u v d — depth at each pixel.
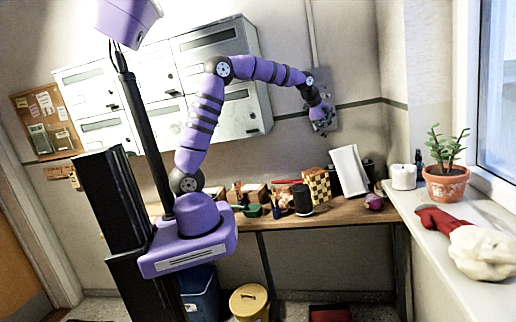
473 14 0.652
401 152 0.963
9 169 1.699
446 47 0.753
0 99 1.642
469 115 0.724
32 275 1.891
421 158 0.821
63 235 1.921
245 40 0.963
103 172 0.695
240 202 1.228
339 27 1.098
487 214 0.609
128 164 0.817
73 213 1.823
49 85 1.502
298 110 1.247
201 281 1.677
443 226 0.572
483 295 0.416
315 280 1.541
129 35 0.770
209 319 1.475
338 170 1.136
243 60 0.780
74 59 1.432
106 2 0.723
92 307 1.947
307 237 1.459
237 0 1.154
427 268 0.856
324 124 0.988
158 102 1.124
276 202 1.074
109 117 1.205
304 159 1.318
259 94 1.049
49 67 1.485
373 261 1.414
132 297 0.782
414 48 0.771
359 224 1.011
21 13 1.415
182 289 1.712
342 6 1.072
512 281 0.430
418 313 1.042
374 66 1.115
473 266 0.441
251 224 1.093
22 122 1.640
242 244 1.577
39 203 1.858
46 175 1.739
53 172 1.716
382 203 0.966
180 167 0.757
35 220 1.806
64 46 1.420
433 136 0.702
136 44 0.826
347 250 1.429
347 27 1.092
